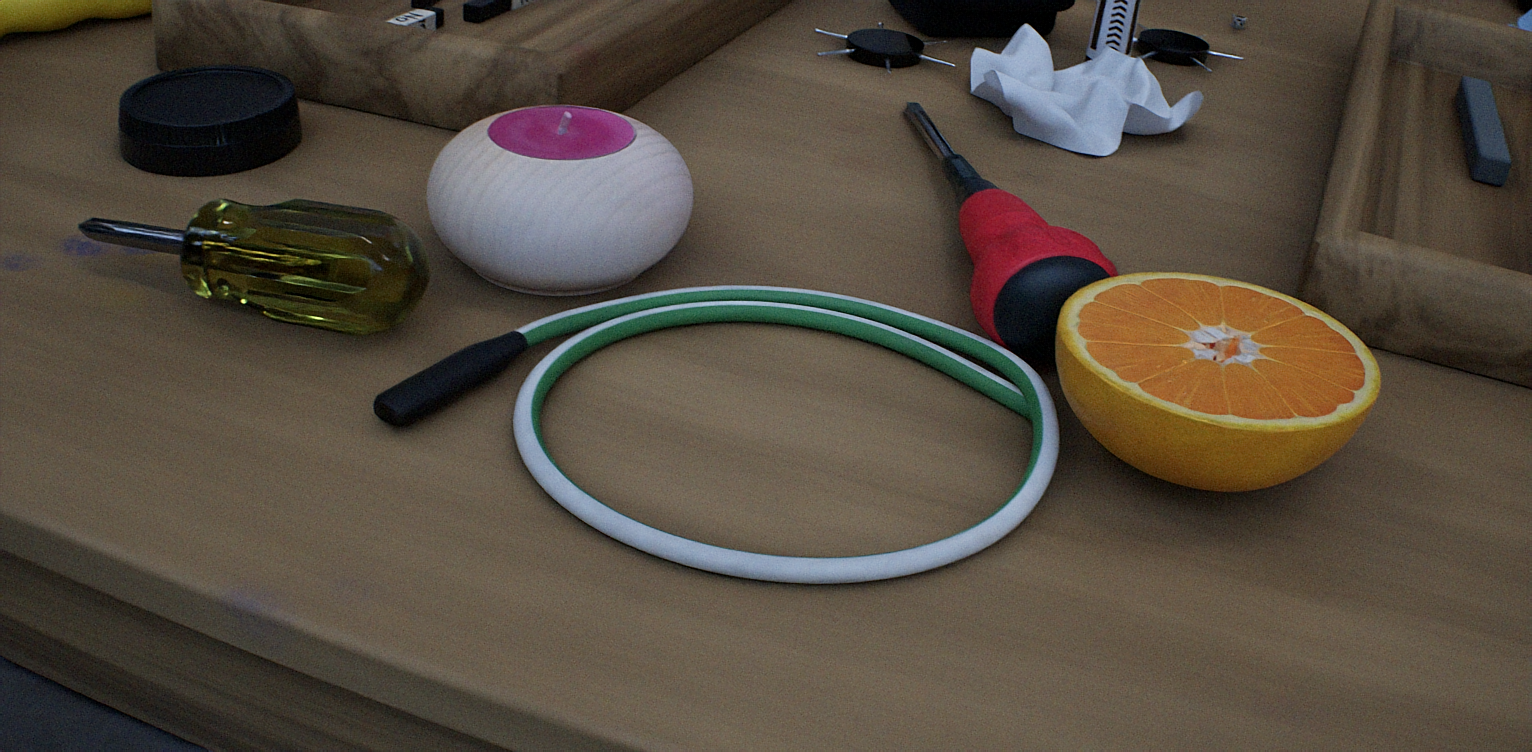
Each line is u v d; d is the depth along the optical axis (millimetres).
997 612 328
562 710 292
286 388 378
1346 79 653
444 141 513
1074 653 318
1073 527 356
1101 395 349
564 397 386
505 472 357
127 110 476
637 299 419
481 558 329
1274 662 320
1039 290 396
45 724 385
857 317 420
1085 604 332
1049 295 396
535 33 593
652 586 326
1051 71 581
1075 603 333
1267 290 392
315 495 343
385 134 514
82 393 368
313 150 500
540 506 347
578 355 396
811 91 576
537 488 352
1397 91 630
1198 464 345
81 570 327
